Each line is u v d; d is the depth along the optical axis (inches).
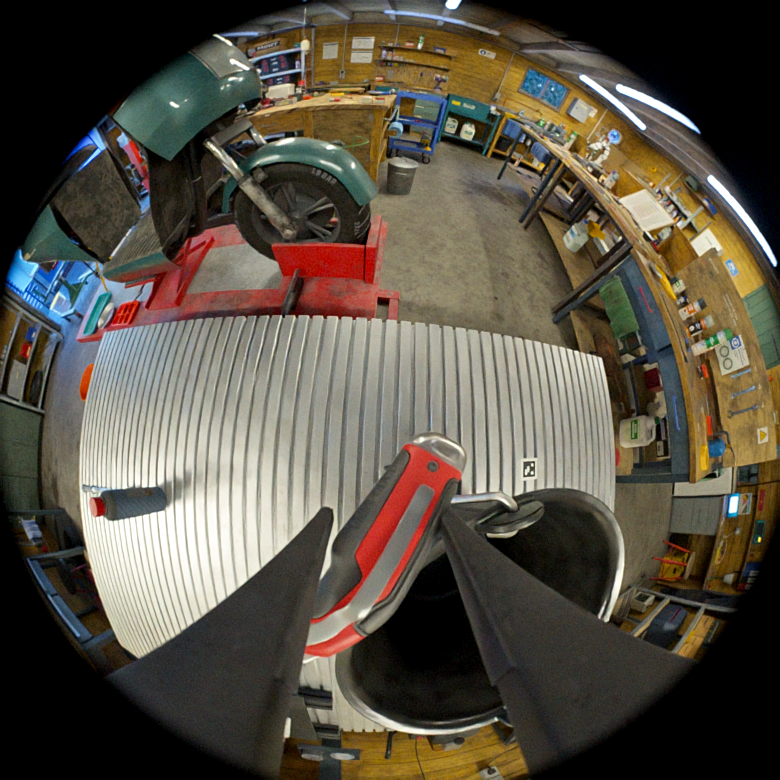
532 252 65.04
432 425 16.44
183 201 13.59
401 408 16.46
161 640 7.26
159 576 10.08
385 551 2.70
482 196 71.18
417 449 3.72
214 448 14.01
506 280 58.68
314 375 16.50
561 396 18.57
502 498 5.16
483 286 56.61
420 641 8.71
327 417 16.14
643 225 28.66
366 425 15.88
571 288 63.81
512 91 45.13
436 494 3.35
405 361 17.32
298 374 16.19
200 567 11.65
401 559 2.75
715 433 15.36
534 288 59.90
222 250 28.12
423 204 63.57
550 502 5.84
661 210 21.85
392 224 58.73
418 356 17.55
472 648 7.96
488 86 46.66
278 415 15.48
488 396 17.52
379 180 65.54
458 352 18.11
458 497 5.97
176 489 12.67
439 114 52.47
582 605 6.09
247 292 26.77
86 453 10.79
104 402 12.55
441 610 11.80
